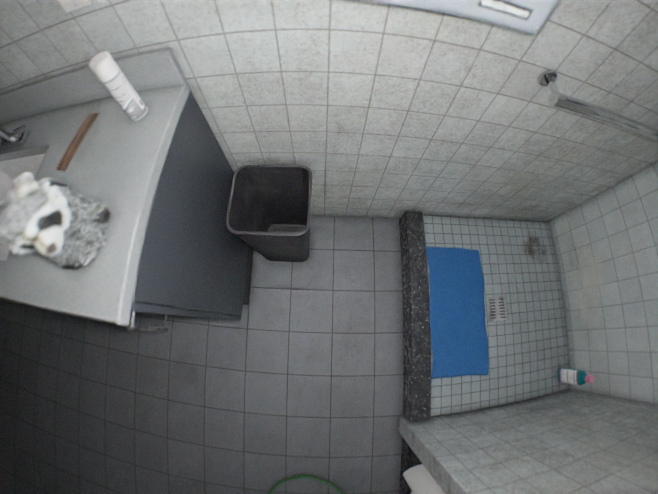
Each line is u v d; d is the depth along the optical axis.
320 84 0.577
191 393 1.064
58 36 0.354
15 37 0.319
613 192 0.865
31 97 0.465
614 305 0.839
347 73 0.544
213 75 0.536
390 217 1.356
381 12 0.397
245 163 0.906
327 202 1.208
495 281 1.192
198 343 1.142
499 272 1.207
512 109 0.587
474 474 0.519
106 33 0.382
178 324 1.166
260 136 0.766
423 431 0.857
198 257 0.690
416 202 1.176
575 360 1.013
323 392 1.093
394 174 0.959
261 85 0.577
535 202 1.092
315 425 1.042
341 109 0.657
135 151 0.472
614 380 0.766
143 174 0.454
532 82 0.491
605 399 0.765
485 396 1.015
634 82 0.397
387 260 1.294
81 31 0.361
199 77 0.537
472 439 0.729
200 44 0.453
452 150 0.792
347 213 1.323
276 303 1.217
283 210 1.189
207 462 0.957
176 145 0.540
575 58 0.398
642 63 0.346
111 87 0.401
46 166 0.464
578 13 0.308
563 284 1.174
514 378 1.038
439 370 1.057
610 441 0.473
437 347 1.090
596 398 0.805
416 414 0.955
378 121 0.695
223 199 0.867
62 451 0.884
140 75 0.486
